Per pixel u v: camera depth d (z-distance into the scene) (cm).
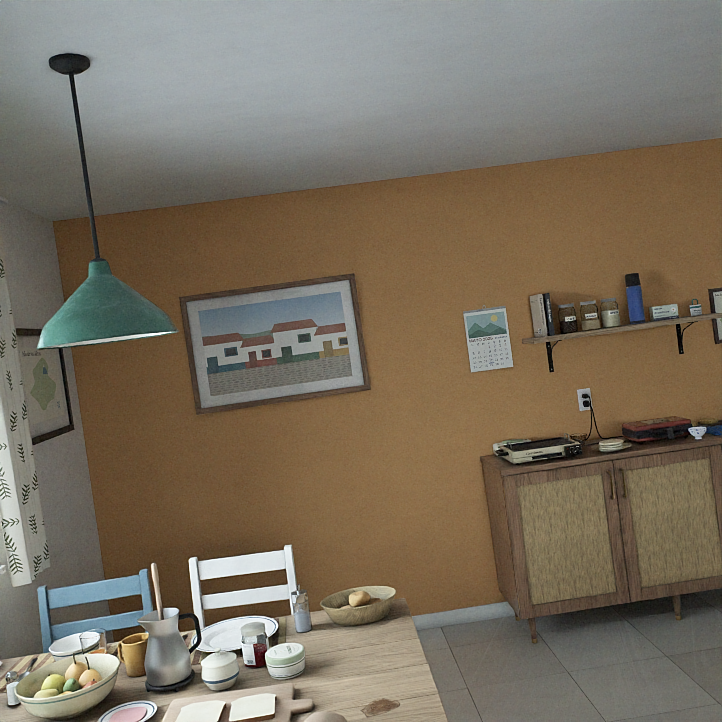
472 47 227.7
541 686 333.1
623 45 244.2
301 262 406.2
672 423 383.5
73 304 189.6
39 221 378.4
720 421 409.5
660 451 370.5
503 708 318.9
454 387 412.2
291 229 405.5
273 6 182.2
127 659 213.8
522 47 233.5
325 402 408.4
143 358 402.5
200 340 403.2
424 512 412.6
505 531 377.6
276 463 407.6
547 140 366.2
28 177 306.1
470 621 414.0
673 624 377.5
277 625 232.2
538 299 396.0
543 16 211.1
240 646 220.4
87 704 190.6
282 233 405.3
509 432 414.4
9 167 288.2
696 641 355.9
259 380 405.4
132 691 204.9
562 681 335.0
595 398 416.7
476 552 414.7
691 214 417.6
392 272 409.0
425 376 411.2
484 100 284.7
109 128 257.8
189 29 188.7
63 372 378.8
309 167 355.2
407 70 240.2
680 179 416.9
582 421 416.5
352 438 409.6
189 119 259.7
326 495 409.4
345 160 351.0
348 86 247.9
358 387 407.4
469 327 411.0
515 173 411.7
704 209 418.0
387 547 411.9
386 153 348.1
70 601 267.6
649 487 372.8
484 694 332.9
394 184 408.1
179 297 401.1
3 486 261.7
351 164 360.8
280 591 276.1
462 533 414.0
